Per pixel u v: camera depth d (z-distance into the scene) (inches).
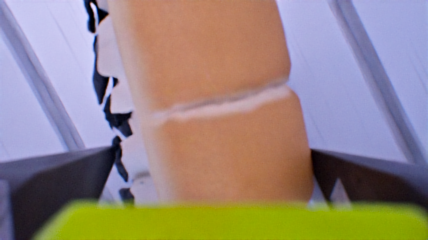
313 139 6.10
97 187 3.81
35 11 6.09
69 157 3.24
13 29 6.61
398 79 5.96
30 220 2.36
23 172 2.42
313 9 5.92
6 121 6.28
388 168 2.84
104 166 4.06
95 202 3.74
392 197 2.58
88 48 6.11
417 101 5.98
